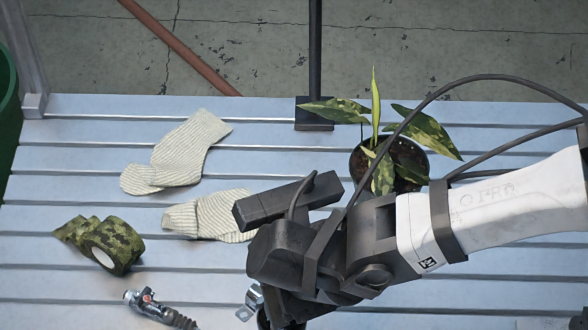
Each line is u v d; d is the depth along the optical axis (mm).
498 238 892
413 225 903
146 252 1325
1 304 1276
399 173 1277
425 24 2817
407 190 1285
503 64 2719
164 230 1347
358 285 929
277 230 948
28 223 1355
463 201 889
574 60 2727
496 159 1421
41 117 1467
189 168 1396
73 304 1289
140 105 1488
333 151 1442
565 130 1454
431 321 1258
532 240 1334
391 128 1236
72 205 1388
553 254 1320
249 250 994
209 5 2870
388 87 2667
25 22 1377
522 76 2691
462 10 2853
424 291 1286
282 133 1453
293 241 944
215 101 1492
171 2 2878
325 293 973
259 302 1276
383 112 1477
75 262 1315
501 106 1484
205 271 1316
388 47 2761
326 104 1258
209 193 1385
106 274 1304
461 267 1308
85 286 1292
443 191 904
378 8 2859
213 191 1387
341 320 1260
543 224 869
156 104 1489
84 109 1483
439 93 1009
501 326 1254
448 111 1478
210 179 1400
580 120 862
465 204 886
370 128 1458
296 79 2687
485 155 897
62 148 1437
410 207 917
